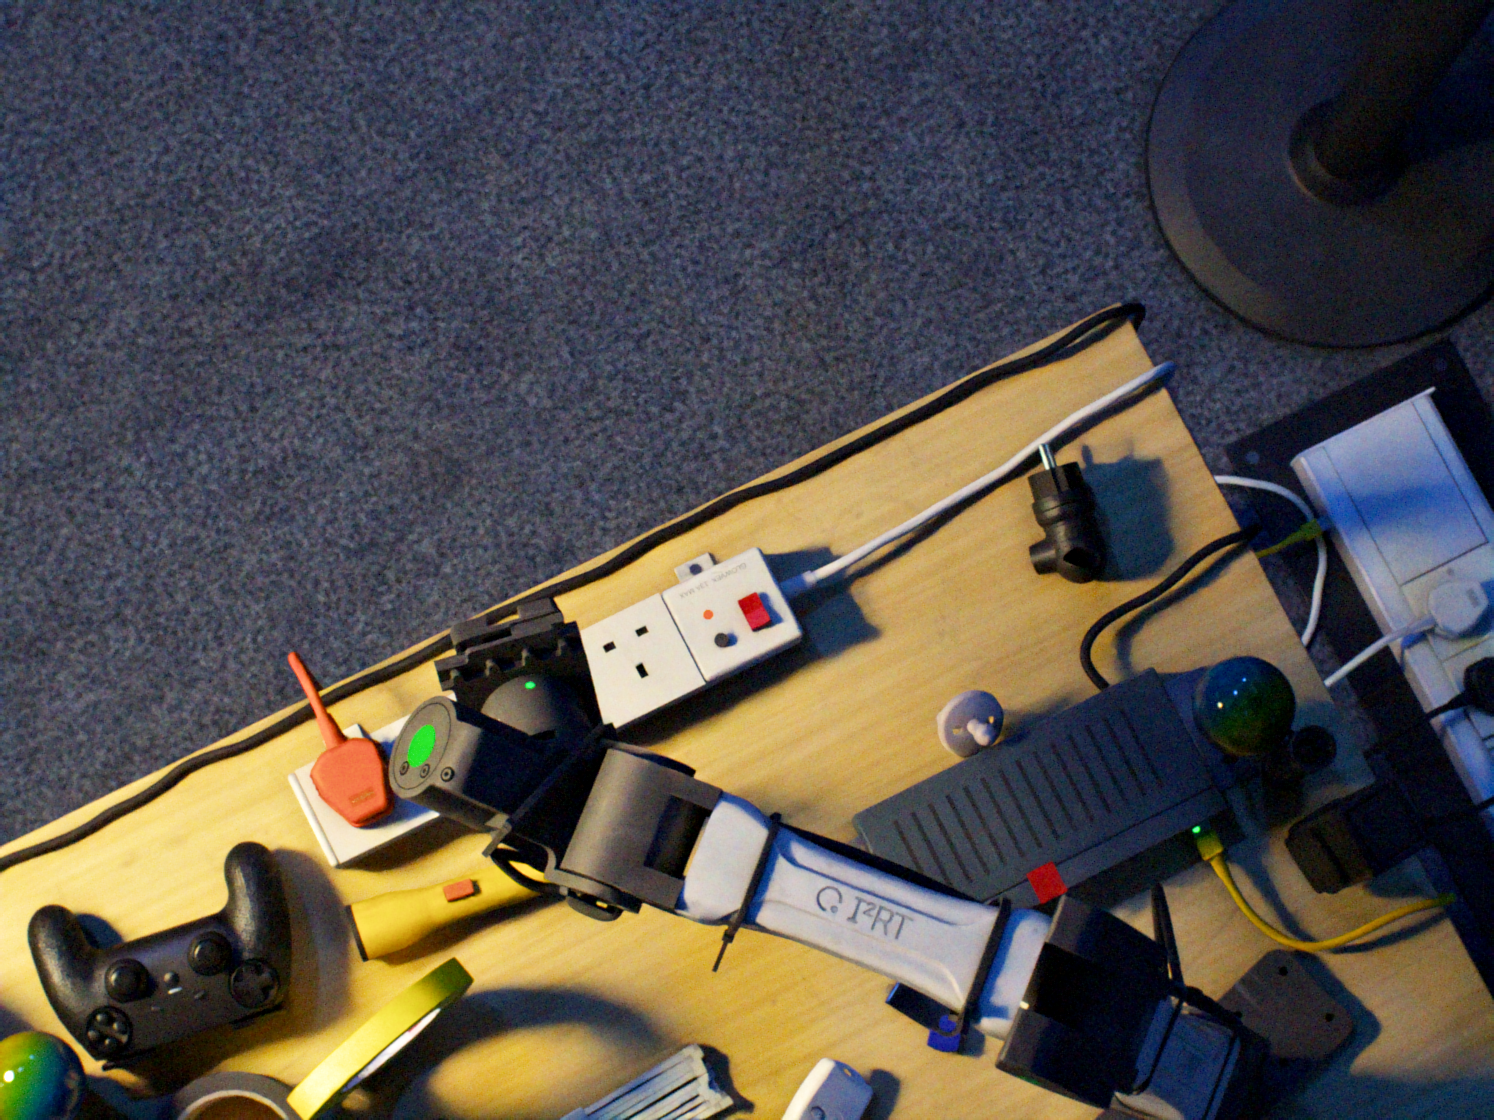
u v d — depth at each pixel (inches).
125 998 88.34
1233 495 126.09
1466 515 124.26
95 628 124.91
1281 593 125.59
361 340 126.53
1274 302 126.16
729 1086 90.11
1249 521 125.96
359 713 91.39
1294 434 126.32
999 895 89.65
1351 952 90.79
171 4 128.26
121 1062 88.60
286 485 125.74
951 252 127.26
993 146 127.85
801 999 90.45
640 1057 90.19
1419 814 124.51
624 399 126.33
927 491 92.41
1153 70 128.33
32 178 127.26
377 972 90.43
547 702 78.50
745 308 126.87
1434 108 127.01
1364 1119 90.18
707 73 128.12
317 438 126.00
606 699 90.13
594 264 127.04
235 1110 89.88
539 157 127.59
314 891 90.71
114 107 127.67
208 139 127.54
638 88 128.01
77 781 124.12
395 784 75.73
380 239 127.08
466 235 127.14
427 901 89.60
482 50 128.14
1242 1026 85.56
